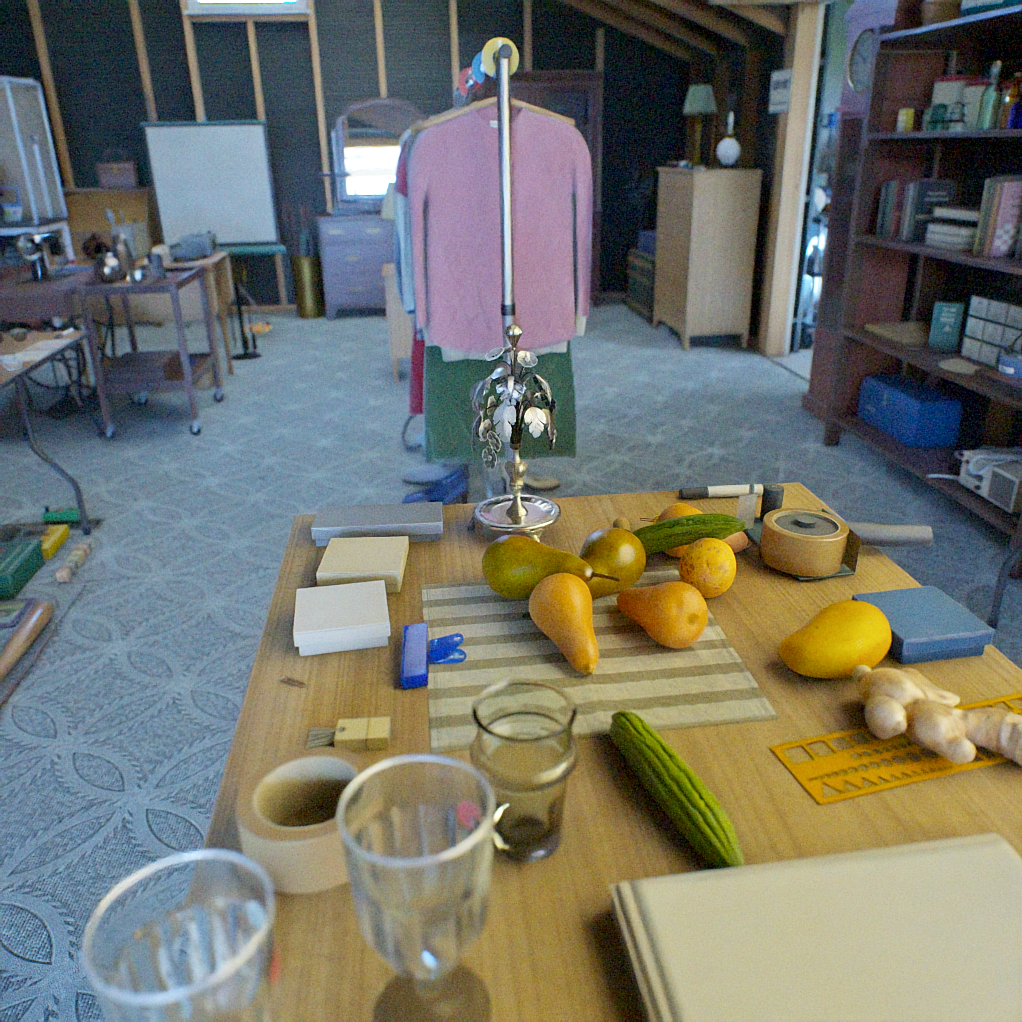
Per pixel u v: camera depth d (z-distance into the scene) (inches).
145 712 89.28
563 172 88.49
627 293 293.07
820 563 40.35
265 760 29.70
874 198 153.86
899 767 28.65
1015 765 28.71
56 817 75.48
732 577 38.35
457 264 90.52
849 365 155.34
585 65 288.01
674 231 237.55
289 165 289.05
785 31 202.15
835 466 151.30
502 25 280.80
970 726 28.91
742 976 20.34
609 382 206.46
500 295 92.02
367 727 30.49
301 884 24.19
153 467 157.81
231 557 122.58
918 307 152.71
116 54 271.14
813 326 232.09
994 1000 19.65
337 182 287.14
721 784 28.15
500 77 80.87
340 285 283.73
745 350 234.40
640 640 36.25
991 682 33.06
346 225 276.93
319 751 27.12
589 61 287.72
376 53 279.53
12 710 90.06
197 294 196.09
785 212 213.07
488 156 86.77
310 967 22.19
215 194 272.23
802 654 32.67
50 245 175.51
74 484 127.55
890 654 34.88
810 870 23.23
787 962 20.66
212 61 274.83
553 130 86.80
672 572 41.86
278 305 304.75
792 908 22.10
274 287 303.16
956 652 34.47
